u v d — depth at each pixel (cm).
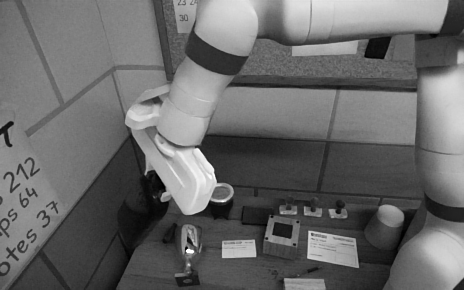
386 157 89.4
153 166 46.6
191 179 39.6
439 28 32.4
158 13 71.4
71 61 65.6
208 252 87.9
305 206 102.0
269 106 84.6
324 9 31.1
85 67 70.6
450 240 48.8
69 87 65.4
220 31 29.4
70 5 64.4
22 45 52.9
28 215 55.8
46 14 57.9
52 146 61.4
